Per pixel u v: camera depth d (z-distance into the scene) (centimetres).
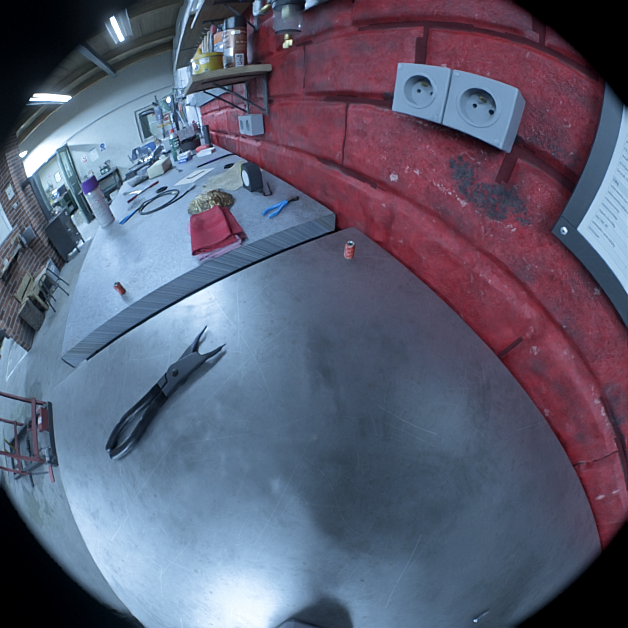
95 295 29.0
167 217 44.5
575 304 13.4
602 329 10.3
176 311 27.4
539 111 7.0
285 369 23.5
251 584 9.0
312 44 19.6
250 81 40.7
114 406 18.3
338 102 28.1
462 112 12.0
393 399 21.8
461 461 17.3
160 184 63.2
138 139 246.9
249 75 31.2
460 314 30.8
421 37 9.6
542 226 14.3
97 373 20.3
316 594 8.8
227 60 25.8
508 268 20.5
